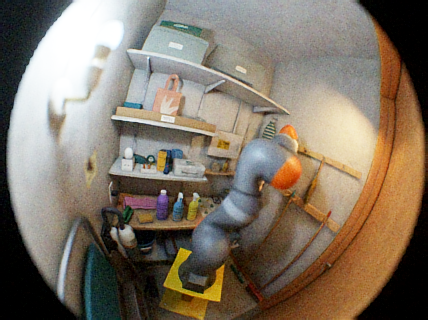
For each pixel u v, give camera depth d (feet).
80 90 0.616
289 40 2.210
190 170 2.829
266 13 1.540
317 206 2.365
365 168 1.412
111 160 2.130
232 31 2.669
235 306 2.427
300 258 2.310
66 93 0.392
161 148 3.251
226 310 2.249
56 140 0.434
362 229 0.974
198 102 3.254
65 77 0.328
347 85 1.662
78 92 0.595
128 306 0.802
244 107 3.887
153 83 2.587
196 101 3.222
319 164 2.495
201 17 2.171
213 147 3.549
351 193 1.651
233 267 4.082
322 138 2.455
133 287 1.219
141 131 2.872
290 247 2.700
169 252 2.977
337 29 0.860
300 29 1.588
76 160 0.794
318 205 2.347
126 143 2.781
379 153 1.002
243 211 1.310
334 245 1.508
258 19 1.850
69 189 0.643
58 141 0.463
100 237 1.223
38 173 0.231
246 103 3.867
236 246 4.438
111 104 1.581
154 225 2.479
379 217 0.553
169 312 1.791
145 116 2.040
